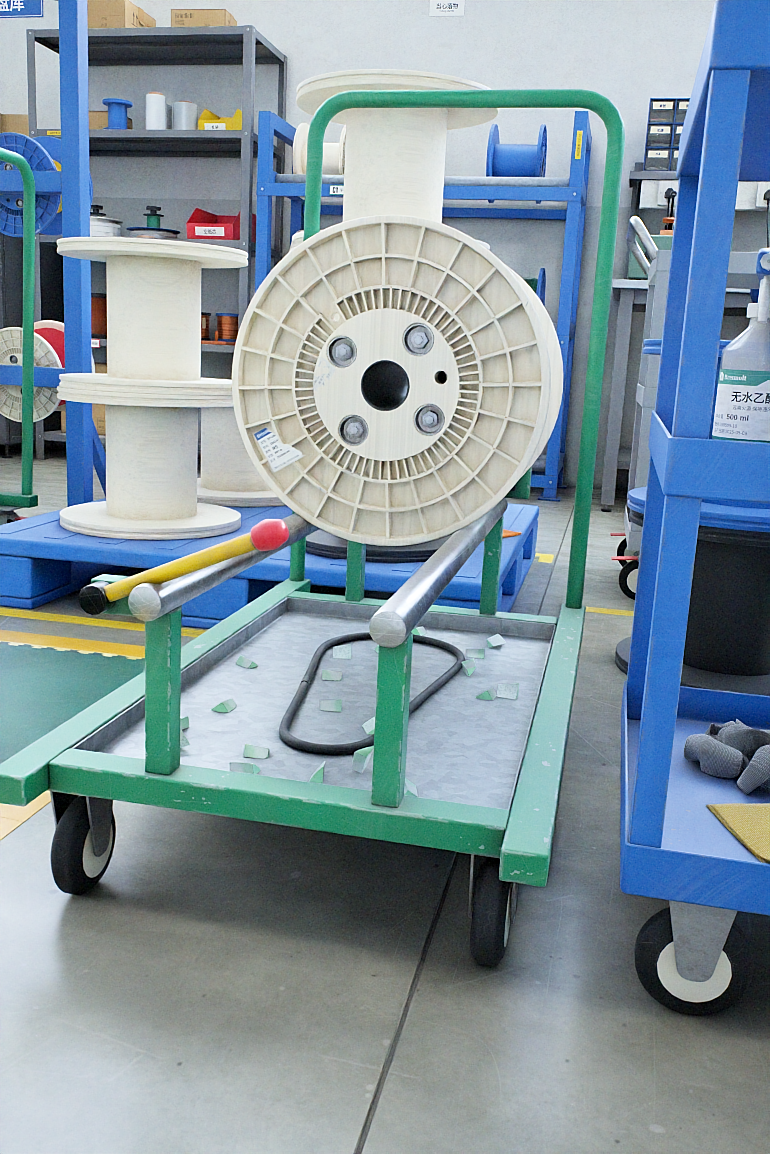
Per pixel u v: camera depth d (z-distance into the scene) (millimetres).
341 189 4110
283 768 1067
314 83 1926
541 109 4360
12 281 4535
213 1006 889
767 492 766
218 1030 858
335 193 4118
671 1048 864
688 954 883
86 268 2590
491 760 1115
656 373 2337
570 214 3947
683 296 1153
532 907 1075
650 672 815
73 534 2171
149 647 948
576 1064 838
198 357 2253
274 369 1307
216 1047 838
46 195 2619
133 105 4743
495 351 1242
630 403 4519
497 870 947
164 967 941
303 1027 867
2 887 1063
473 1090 803
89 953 957
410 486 1299
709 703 1264
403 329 1248
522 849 860
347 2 4447
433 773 1072
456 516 1293
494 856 906
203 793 958
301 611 1692
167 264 2139
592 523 3638
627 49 4242
